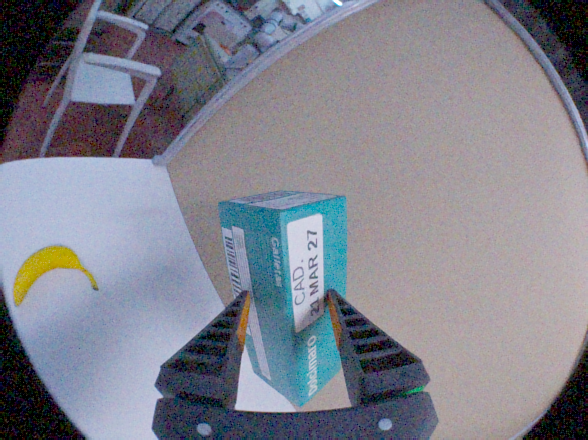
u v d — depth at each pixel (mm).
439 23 224
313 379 177
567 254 179
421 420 55
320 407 384
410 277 298
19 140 328
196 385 75
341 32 289
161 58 1759
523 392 197
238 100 372
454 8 203
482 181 245
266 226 135
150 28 1665
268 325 163
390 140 290
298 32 297
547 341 189
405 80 268
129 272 290
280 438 53
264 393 379
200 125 404
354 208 319
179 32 2017
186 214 448
